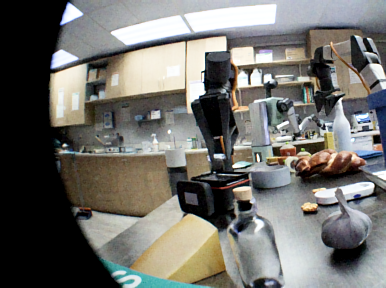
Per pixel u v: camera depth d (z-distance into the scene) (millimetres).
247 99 3519
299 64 3722
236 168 1040
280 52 3704
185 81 3074
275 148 3492
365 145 3166
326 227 243
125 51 2976
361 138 3166
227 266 208
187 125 3278
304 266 212
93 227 1610
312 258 229
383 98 209
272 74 3640
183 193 391
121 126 2995
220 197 411
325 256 232
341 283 174
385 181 430
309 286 173
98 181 2260
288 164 818
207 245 192
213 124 486
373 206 383
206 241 192
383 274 178
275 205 451
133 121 2962
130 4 1893
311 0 2789
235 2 2542
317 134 3654
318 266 210
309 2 2834
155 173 2536
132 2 1876
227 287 166
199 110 442
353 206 400
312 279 185
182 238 195
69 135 2627
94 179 2242
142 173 2487
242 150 2833
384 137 227
